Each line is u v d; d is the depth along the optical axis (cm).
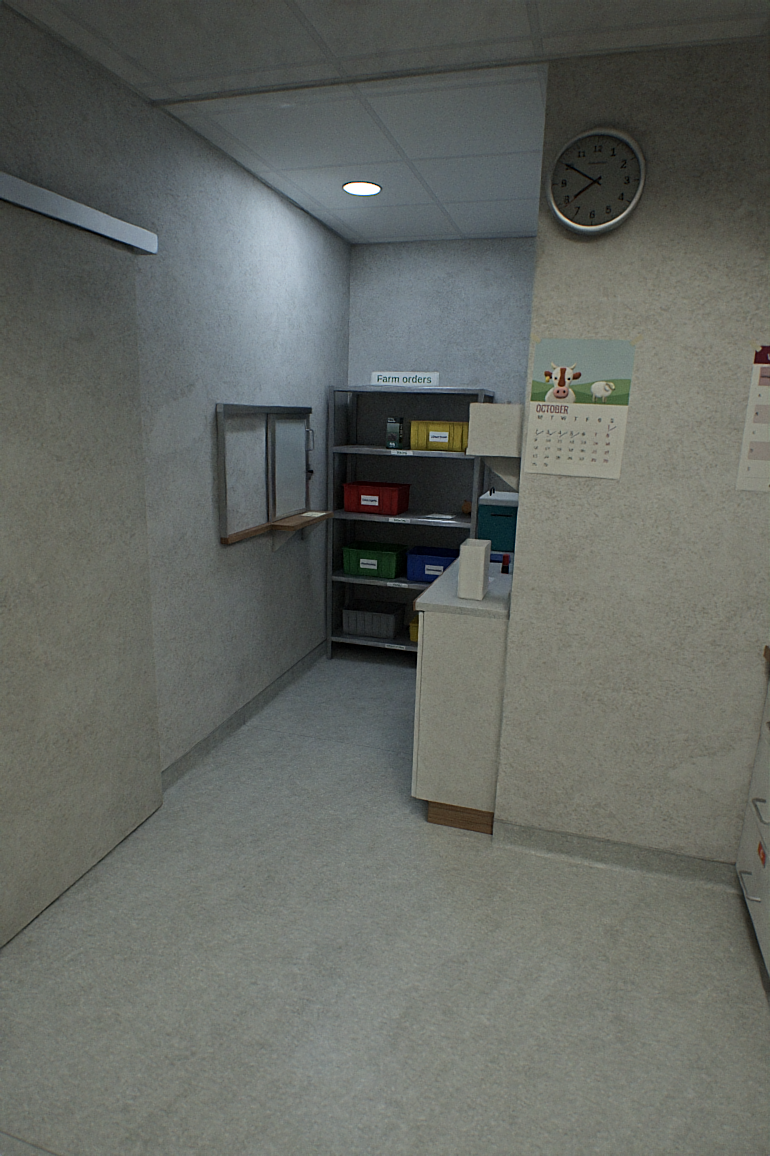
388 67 202.4
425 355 423.7
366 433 445.6
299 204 342.8
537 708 238.3
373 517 410.6
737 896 228.7
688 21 172.1
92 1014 176.3
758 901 196.2
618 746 232.9
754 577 208.8
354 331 433.1
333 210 351.7
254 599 343.1
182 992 184.5
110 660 232.5
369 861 242.7
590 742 235.5
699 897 228.0
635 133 191.9
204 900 220.3
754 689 216.0
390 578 424.1
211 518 296.2
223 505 300.4
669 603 217.8
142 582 245.7
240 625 331.3
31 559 194.4
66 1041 168.2
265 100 226.7
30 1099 153.1
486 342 411.5
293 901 221.3
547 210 202.9
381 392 407.9
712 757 224.5
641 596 219.8
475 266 403.8
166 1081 159.1
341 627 455.3
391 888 229.0
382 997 185.3
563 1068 165.6
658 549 215.2
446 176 295.9
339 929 209.8
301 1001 183.1
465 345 415.5
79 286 201.6
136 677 247.5
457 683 250.3
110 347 217.3
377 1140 147.4
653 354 203.3
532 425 217.8
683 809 231.2
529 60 195.0
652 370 204.4
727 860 230.6
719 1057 169.0
